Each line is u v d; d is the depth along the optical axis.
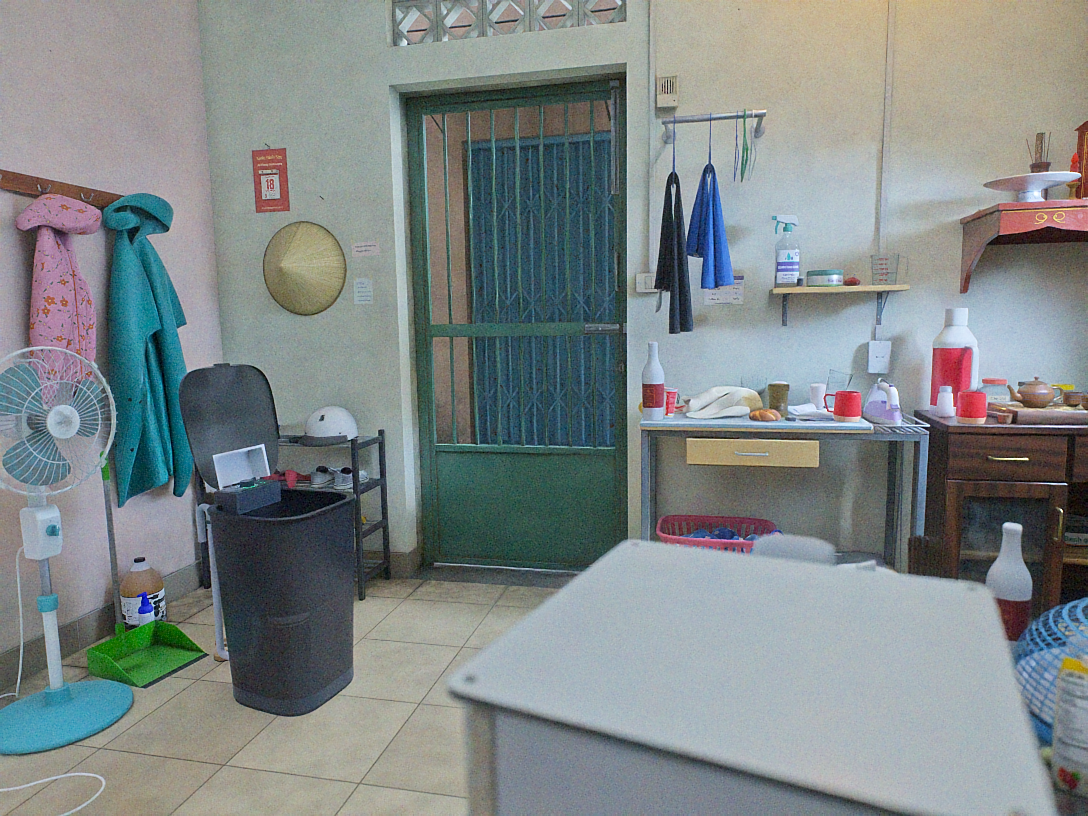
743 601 0.773
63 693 2.164
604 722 0.543
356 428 3.197
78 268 2.572
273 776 1.890
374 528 3.188
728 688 0.591
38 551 2.079
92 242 2.696
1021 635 1.432
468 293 5.855
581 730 0.543
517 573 3.395
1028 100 2.575
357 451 3.021
